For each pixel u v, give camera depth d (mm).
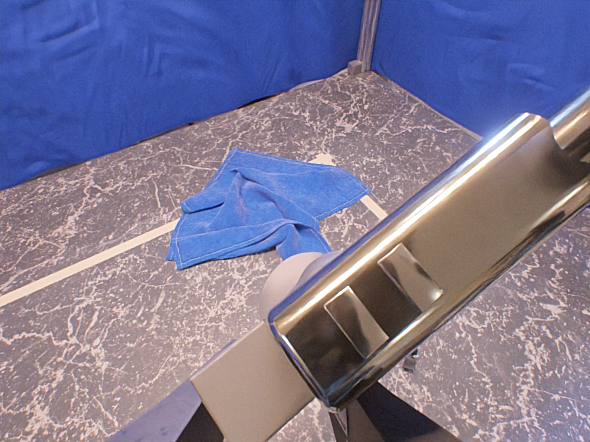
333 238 548
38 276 510
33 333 454
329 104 798
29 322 464
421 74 771
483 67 636
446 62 700
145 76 638
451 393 401
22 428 383
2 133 575
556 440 370
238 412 60
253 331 64
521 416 385
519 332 446
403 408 75
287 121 756
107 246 544
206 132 734
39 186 633
